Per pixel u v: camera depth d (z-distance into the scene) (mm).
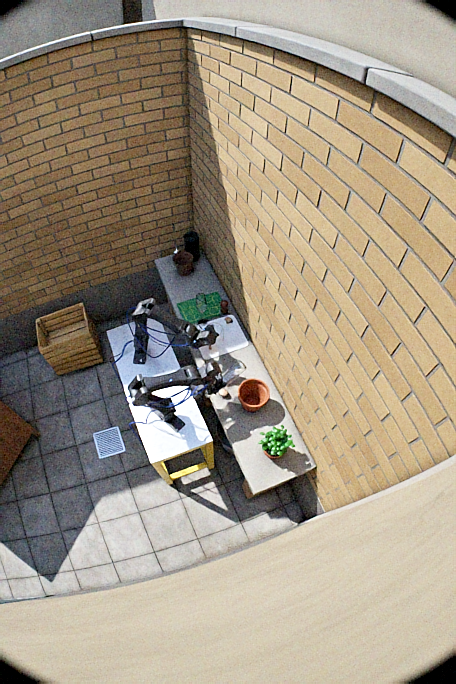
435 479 545
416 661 65
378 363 967
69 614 538
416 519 325
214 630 228
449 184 526
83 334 2395
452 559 146
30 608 762
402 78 515
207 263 2414
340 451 1371
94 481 2230
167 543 2015
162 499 2186
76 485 2199
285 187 1133
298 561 474
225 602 350
